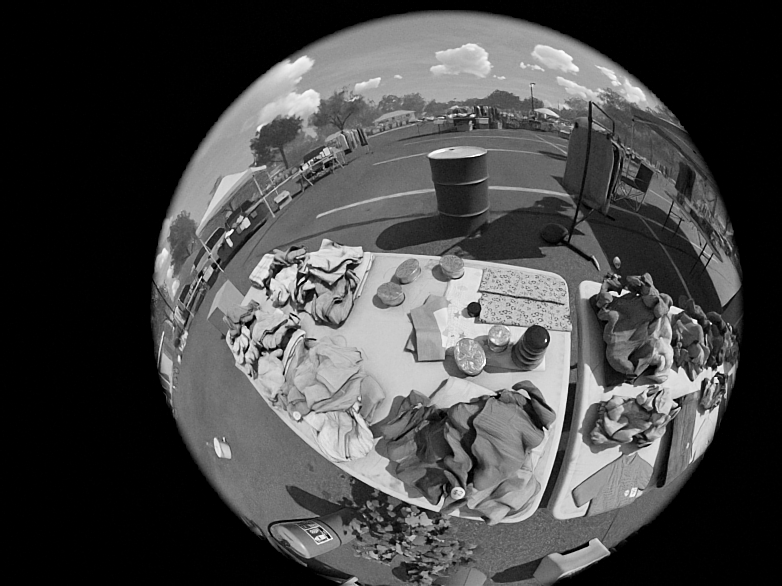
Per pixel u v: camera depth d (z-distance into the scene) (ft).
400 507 2.112
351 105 44.283
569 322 1.646
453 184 4.292
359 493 2.253
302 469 2.414
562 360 1.482
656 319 1.052
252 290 2.869
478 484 0.711
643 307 1.126
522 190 7.198
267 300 2.516
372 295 2.150
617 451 0.870
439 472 0.873
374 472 1.134
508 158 10.388
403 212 7.025
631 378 1.113
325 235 7.284
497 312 1.812
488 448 0.866
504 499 0.800
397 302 1.986
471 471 0.908
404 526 1.067
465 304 1.923
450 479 0.749
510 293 1.891
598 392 1.247
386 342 1.806
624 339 1.201
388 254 2.508
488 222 5.779
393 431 1.115
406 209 7.135
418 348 1.650
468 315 1.852
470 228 5.437
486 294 1.943
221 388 3.516
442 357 1.612
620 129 39.066
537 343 1.248
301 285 1.987
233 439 2.352
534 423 1.057
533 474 0.919
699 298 2.862
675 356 1.007
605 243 4.972
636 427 0.778
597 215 5.931
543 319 1.702
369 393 1.442
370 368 1.676
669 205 7.911
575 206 6.319
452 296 1.991
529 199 6.691
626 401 0.926
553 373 1.438
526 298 1.852
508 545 1.318
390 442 1.137
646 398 0.767
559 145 15.285
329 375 1.186
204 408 2.660
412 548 0.784
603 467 0.832
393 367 1.661
